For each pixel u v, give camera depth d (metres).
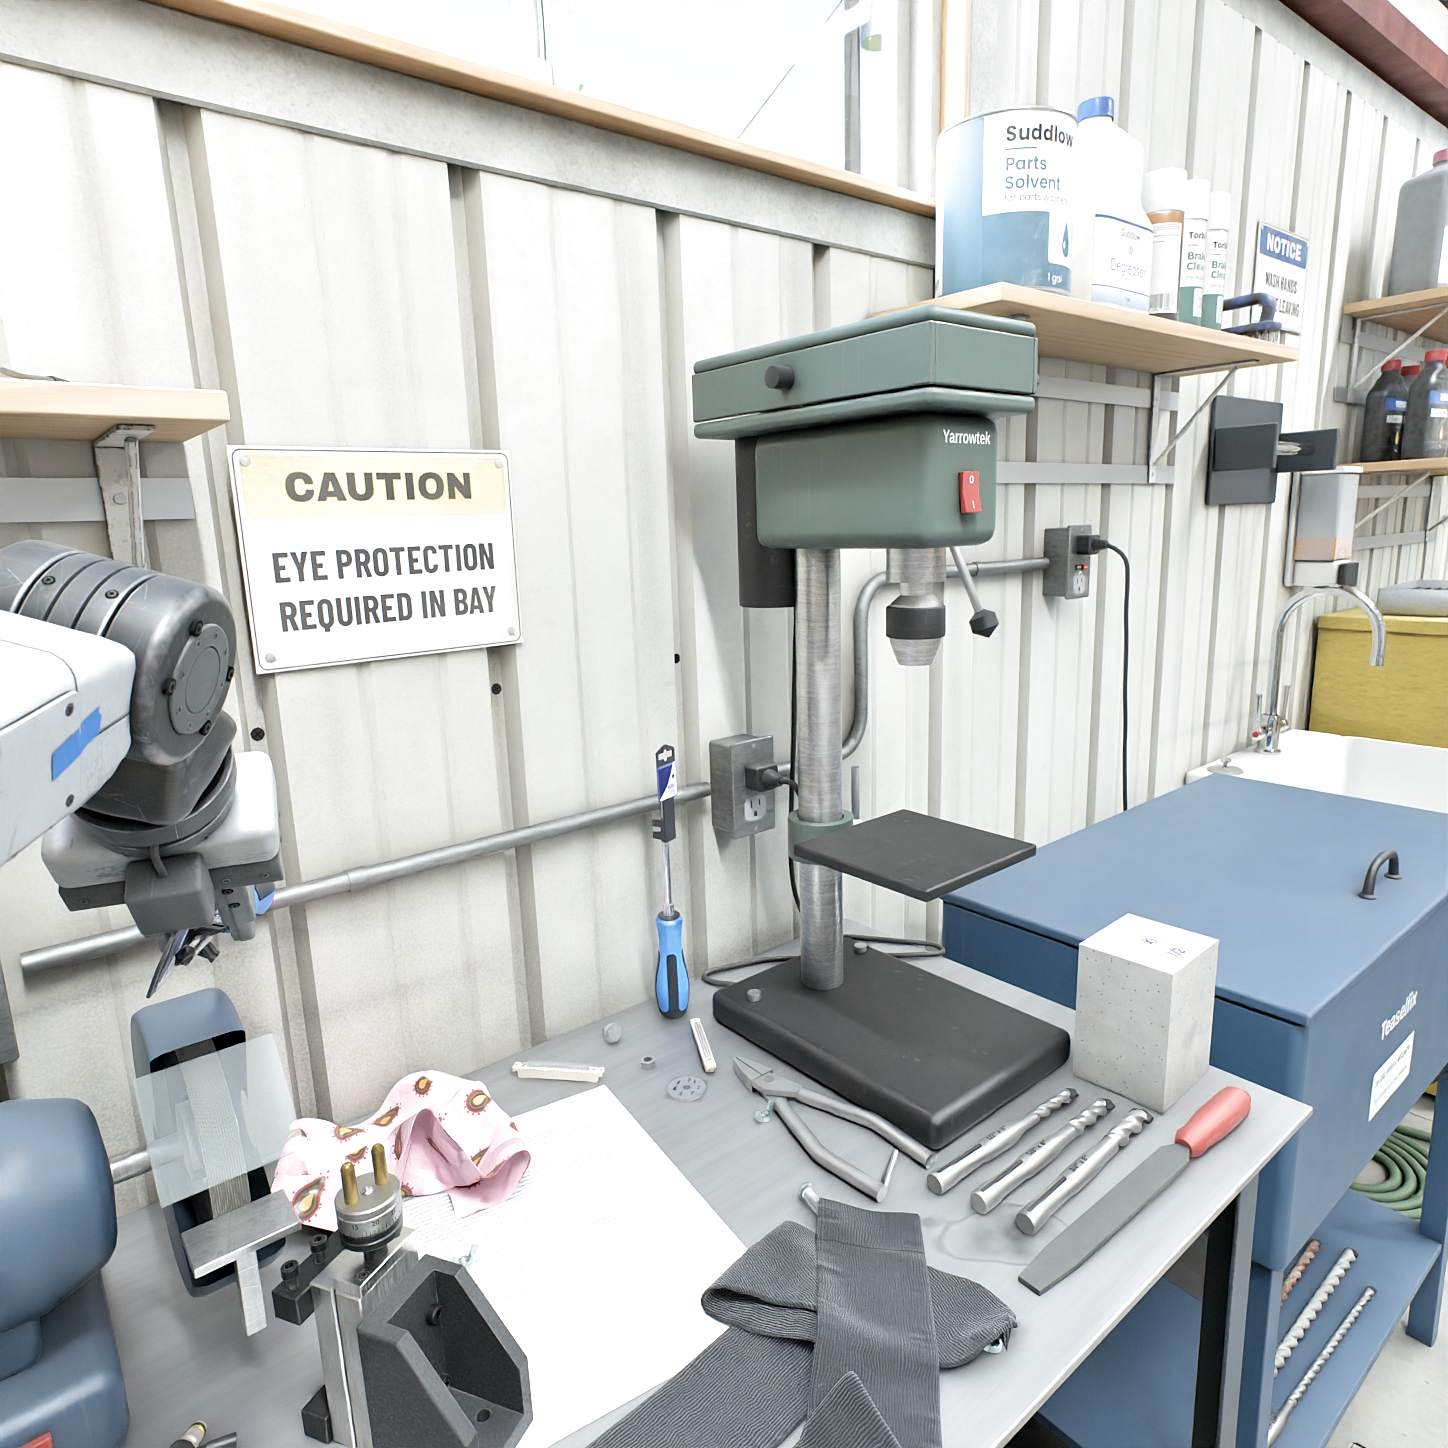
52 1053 0.743
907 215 1.210
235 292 0.750
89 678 0.311
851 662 1.266
